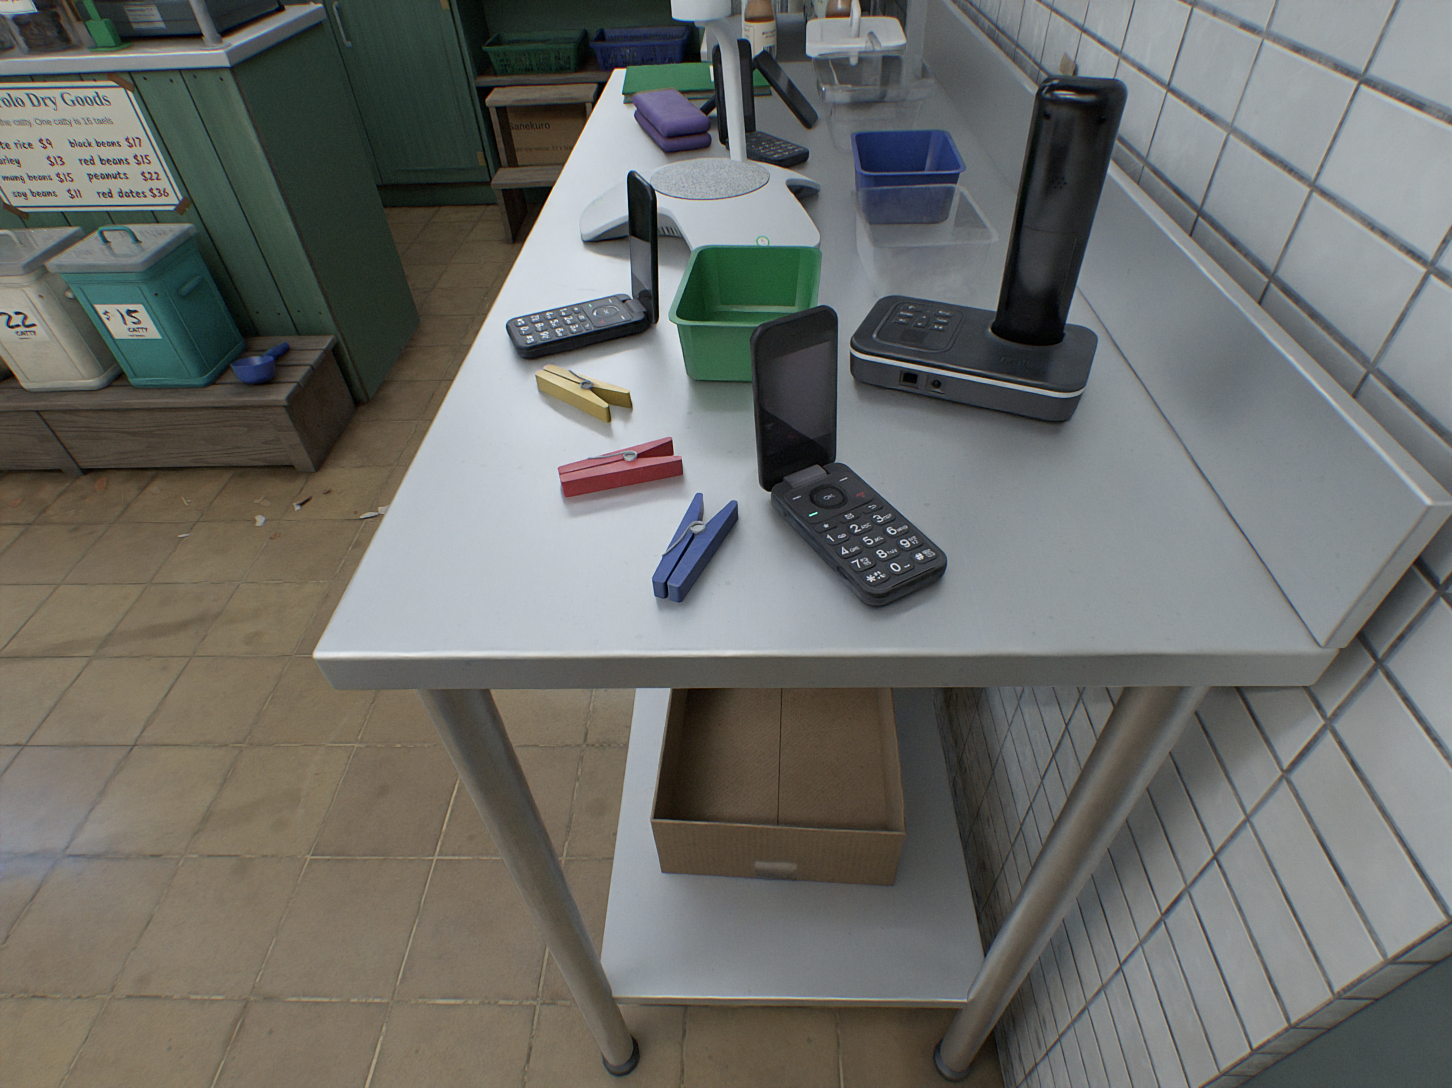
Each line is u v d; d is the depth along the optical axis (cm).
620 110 108.0
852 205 79.6
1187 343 48.0
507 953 110.6
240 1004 107.1
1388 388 36.7
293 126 183.0
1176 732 45.7
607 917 91.9
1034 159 43.2
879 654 38.0
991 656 37.8
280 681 147.4
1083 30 70.3
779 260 61.0
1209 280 45.6
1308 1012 42.6
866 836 85.4
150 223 183.5
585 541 44.4
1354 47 38.6
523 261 72.6
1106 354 56.9
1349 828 39.5
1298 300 42.8
